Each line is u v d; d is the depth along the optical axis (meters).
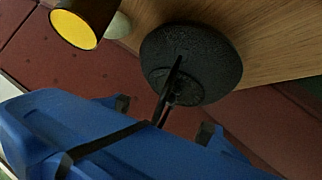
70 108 0.104
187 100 0.135
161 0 0.146
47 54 0.855
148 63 0.169
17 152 0.071
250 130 0.271
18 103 0.117
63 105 0.110
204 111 0.461
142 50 0.180
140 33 0.233
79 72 0.770
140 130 0.066
